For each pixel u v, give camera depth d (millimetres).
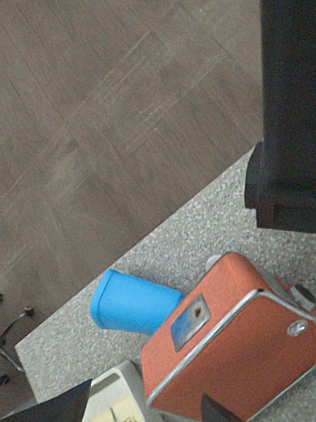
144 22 1418
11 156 1852
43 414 113
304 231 164
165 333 237
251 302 182
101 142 1519
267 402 244
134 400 311
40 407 119
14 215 1821
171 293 296
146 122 1396
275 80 81
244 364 212
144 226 1383
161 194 1346
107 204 1488
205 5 1274
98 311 294
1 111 1914
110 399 362
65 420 125
